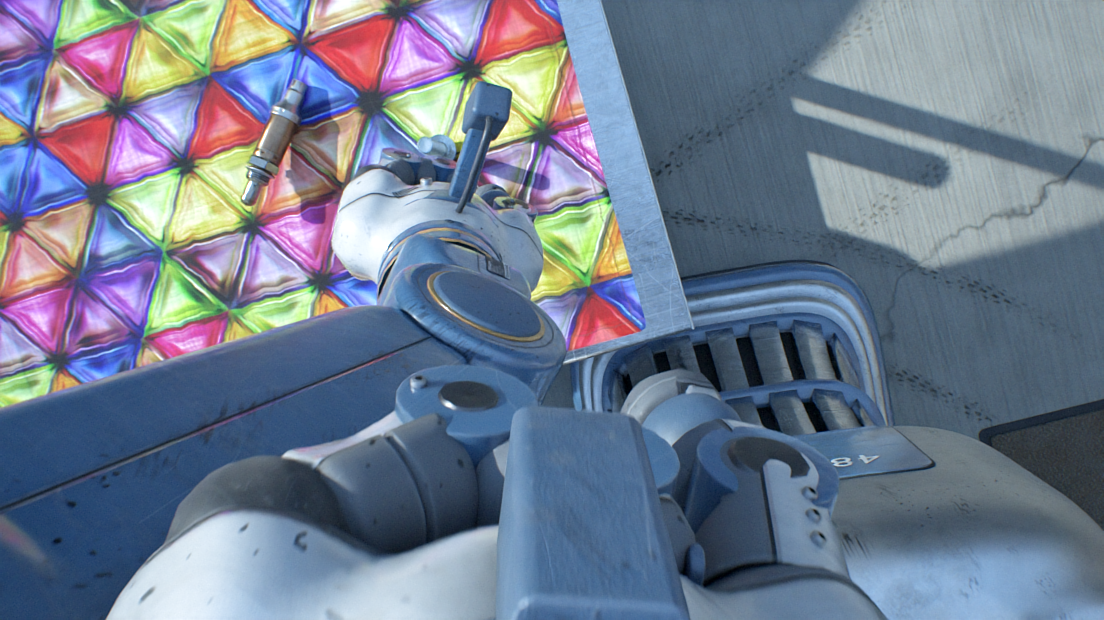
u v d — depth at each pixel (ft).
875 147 4.645
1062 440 4.632
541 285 2.148
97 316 2.309
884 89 4.614
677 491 0.554
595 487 0.273
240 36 2.184
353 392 0.776
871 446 1.908
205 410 0.661
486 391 0.471
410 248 1.198
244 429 0.662
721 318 4.108
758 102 4.703
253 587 0.314
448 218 1.363
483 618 0.298
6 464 0.529
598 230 2.118
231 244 2.243
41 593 0.462
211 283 2.259
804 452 0.547
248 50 2.189
